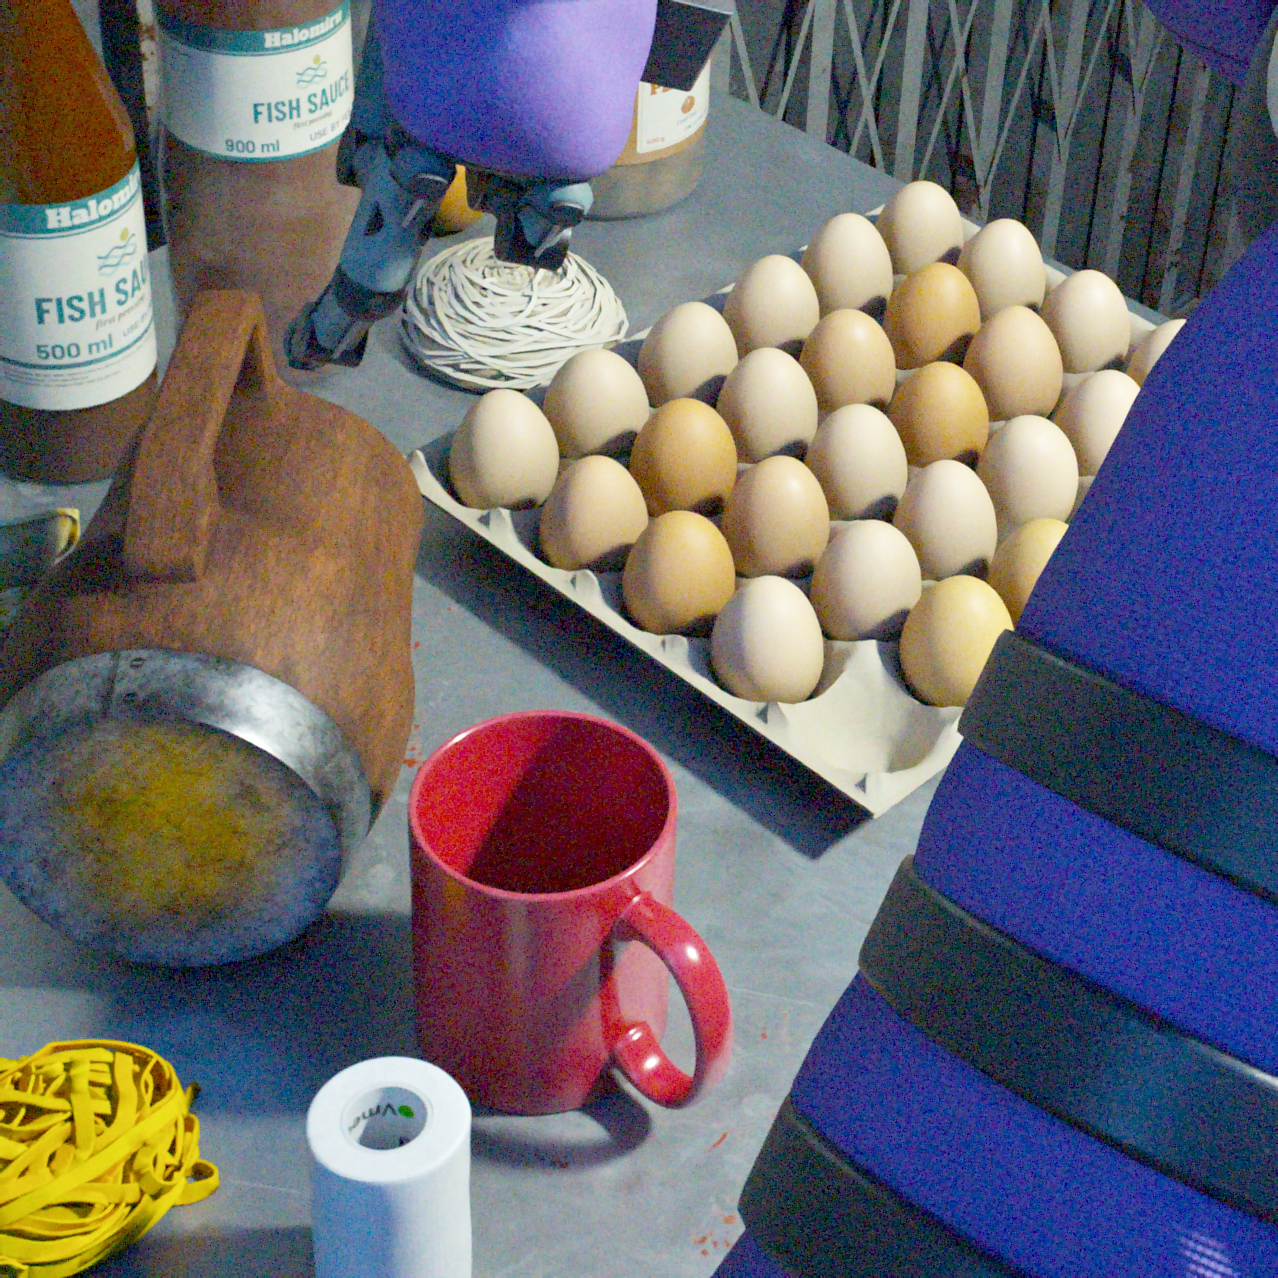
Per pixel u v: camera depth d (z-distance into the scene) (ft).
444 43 2.208
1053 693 1.093
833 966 2.988
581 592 3.303
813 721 3.210
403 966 2.917
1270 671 1.043
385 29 2.250
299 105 3.454
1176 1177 1.011
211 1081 2.768
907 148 6.430
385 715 2.828
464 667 3.300
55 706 2.646
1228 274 1.135
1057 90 6.898
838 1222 1.056
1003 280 3.866
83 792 2.677
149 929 2.791
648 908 2.655
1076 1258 1.018
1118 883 1.042
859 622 3.299
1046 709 1.092
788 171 4.295
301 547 2.831
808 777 3.218
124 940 2.799
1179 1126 1.012
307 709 2.714
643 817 2.827
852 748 3.248
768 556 3.375
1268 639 1.045
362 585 2.871
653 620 3.278
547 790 2.860
